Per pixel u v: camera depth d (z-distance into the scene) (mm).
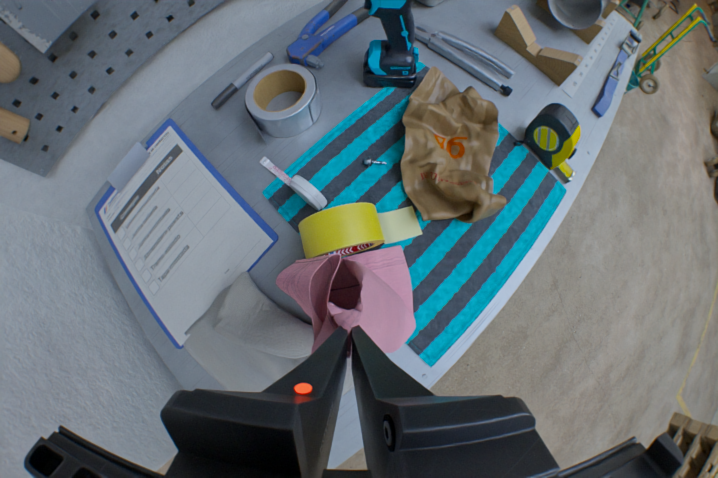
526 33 382
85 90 237
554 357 1087
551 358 1087
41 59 160
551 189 348
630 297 1125
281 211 350
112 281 380
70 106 231
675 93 1495
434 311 317
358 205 263
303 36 392
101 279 355
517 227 337
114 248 344
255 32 414
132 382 271
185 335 314
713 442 528
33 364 152
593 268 1179
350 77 401
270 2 381
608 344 1076
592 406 998
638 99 1449
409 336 311
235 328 282
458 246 334
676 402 909
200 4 283
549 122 304
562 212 344
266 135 380
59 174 285
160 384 314
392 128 373
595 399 1007
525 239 333
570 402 1020
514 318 1146
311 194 299
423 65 400
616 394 997
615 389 1006
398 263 319
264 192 356
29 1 98
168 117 398
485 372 1094
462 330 311
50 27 131
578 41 432
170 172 368
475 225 340
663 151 1340
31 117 188
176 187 362
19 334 155
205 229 346
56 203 306
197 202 356
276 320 286
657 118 1411
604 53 427
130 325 350
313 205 320
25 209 253
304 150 373
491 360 1106
